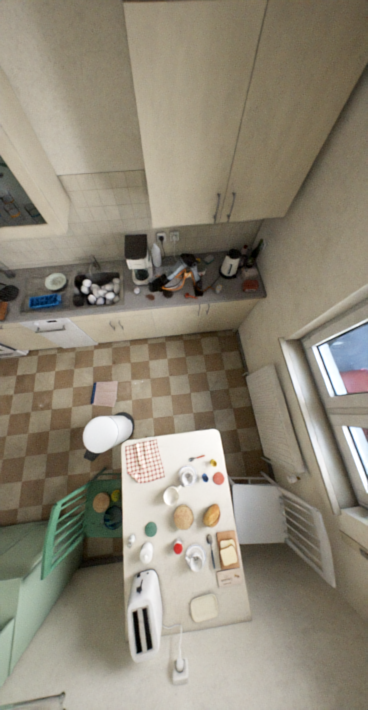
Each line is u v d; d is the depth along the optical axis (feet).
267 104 2.580
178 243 5.752
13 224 4.006
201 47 2.116
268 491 5.267
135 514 4.292
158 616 3.445
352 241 2.978
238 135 2.846
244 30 2.050
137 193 4.339
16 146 2.766
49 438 7.033
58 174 3.867
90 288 6.334
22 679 3.291
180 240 5.660
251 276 5.665
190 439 4.808
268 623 3.671
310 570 4.678
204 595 3.857
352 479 3.919
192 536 4.168
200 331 7.890
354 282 3.019
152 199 3.544
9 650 3.389
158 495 4.413
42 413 7.321
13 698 3.069
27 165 2.966
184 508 4.205
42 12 2.346
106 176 3.970
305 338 4.675
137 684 3.054
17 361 7.999
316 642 3.300
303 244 3.994
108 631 3.876
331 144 3.141
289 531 5.877
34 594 4.033
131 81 2.903
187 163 3.091
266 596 4.184
